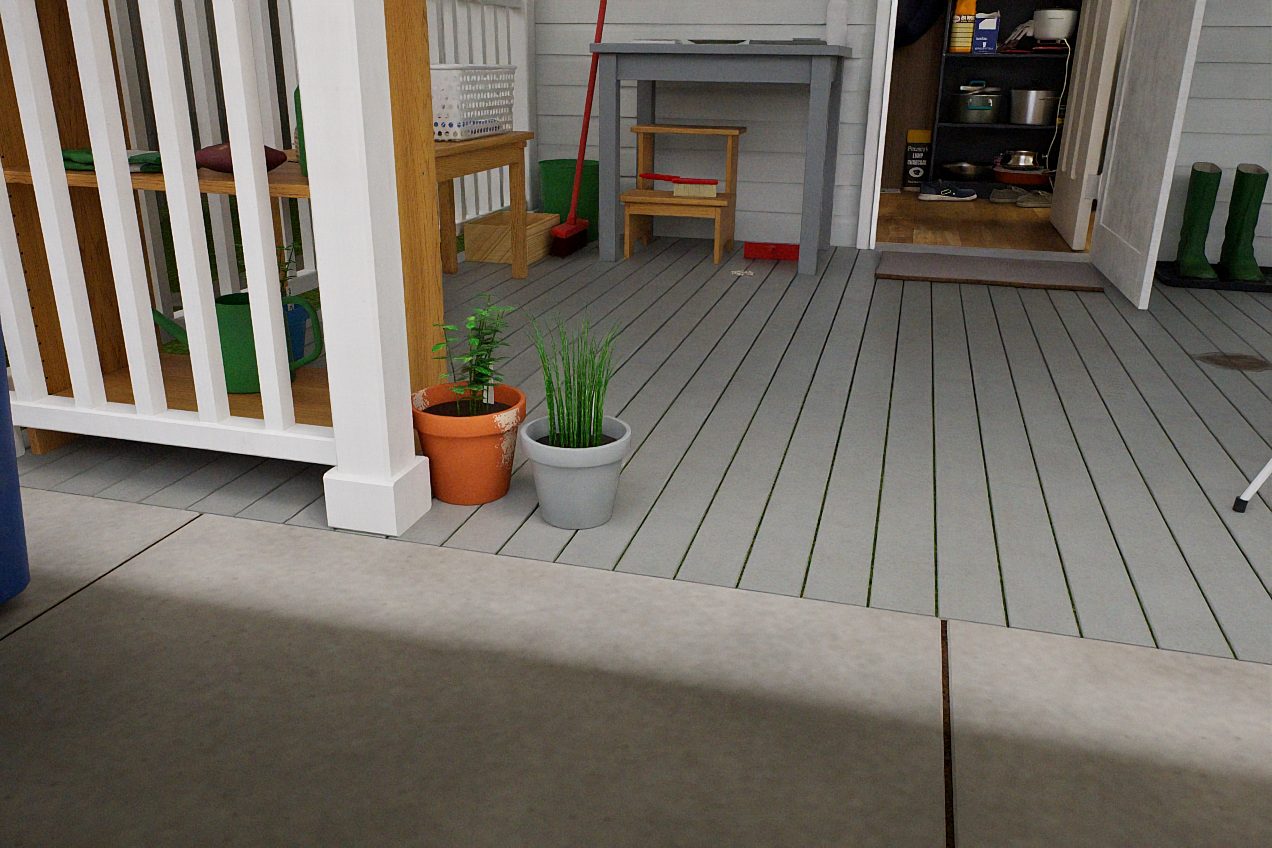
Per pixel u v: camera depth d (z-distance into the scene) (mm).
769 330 2694
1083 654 1233
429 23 3234
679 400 2132
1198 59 3410
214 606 1314
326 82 1308
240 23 1354
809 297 3076
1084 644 1254
